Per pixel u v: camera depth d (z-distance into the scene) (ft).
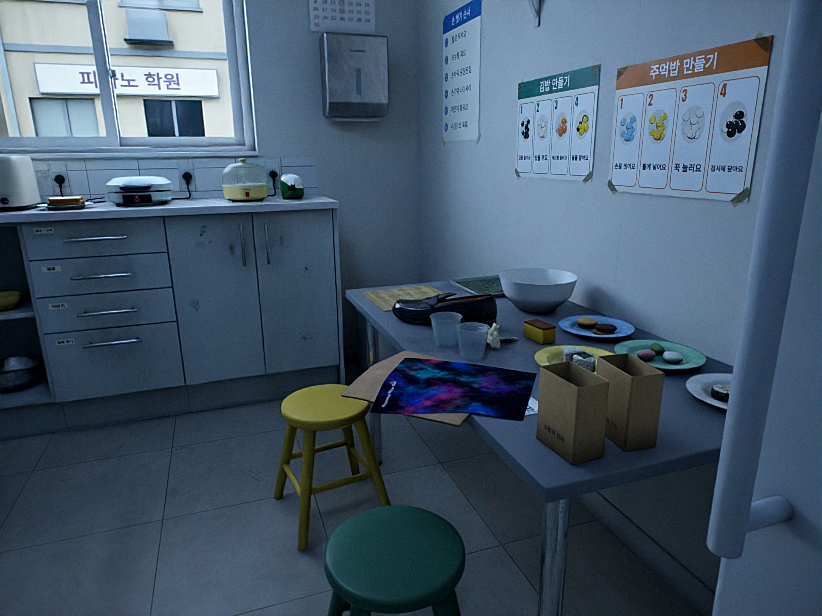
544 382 2.702
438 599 2.994
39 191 7.448
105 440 6.983
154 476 6.183
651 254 4.396
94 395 7.044
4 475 6.239
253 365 7.633
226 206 6.877
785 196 1.005
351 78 8.019
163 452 6.683
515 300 4.979
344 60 7.925
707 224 3.866
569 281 5.190
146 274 6.889
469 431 7.097
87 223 6.536
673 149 4.074
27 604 4.430
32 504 5.710
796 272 1.193
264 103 8.115
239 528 5.303
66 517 5.497
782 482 1.274
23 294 7.152
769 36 3.305
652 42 4.169
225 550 5.010
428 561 3.196
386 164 8.943
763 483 1.321
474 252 7.453
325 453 6.616
